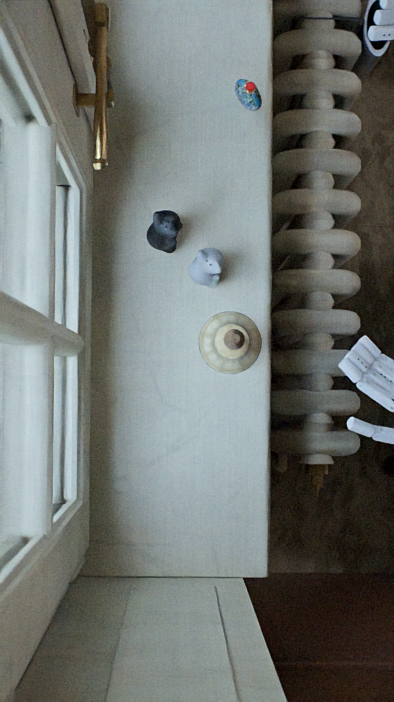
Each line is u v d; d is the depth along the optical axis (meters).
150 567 1.573
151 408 1.579
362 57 1.872
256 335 1.572
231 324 1.529
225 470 1.577
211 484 1.576
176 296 1.583
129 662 1.061
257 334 1.573
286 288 1.790
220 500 1.576
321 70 1.788
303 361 1.772
